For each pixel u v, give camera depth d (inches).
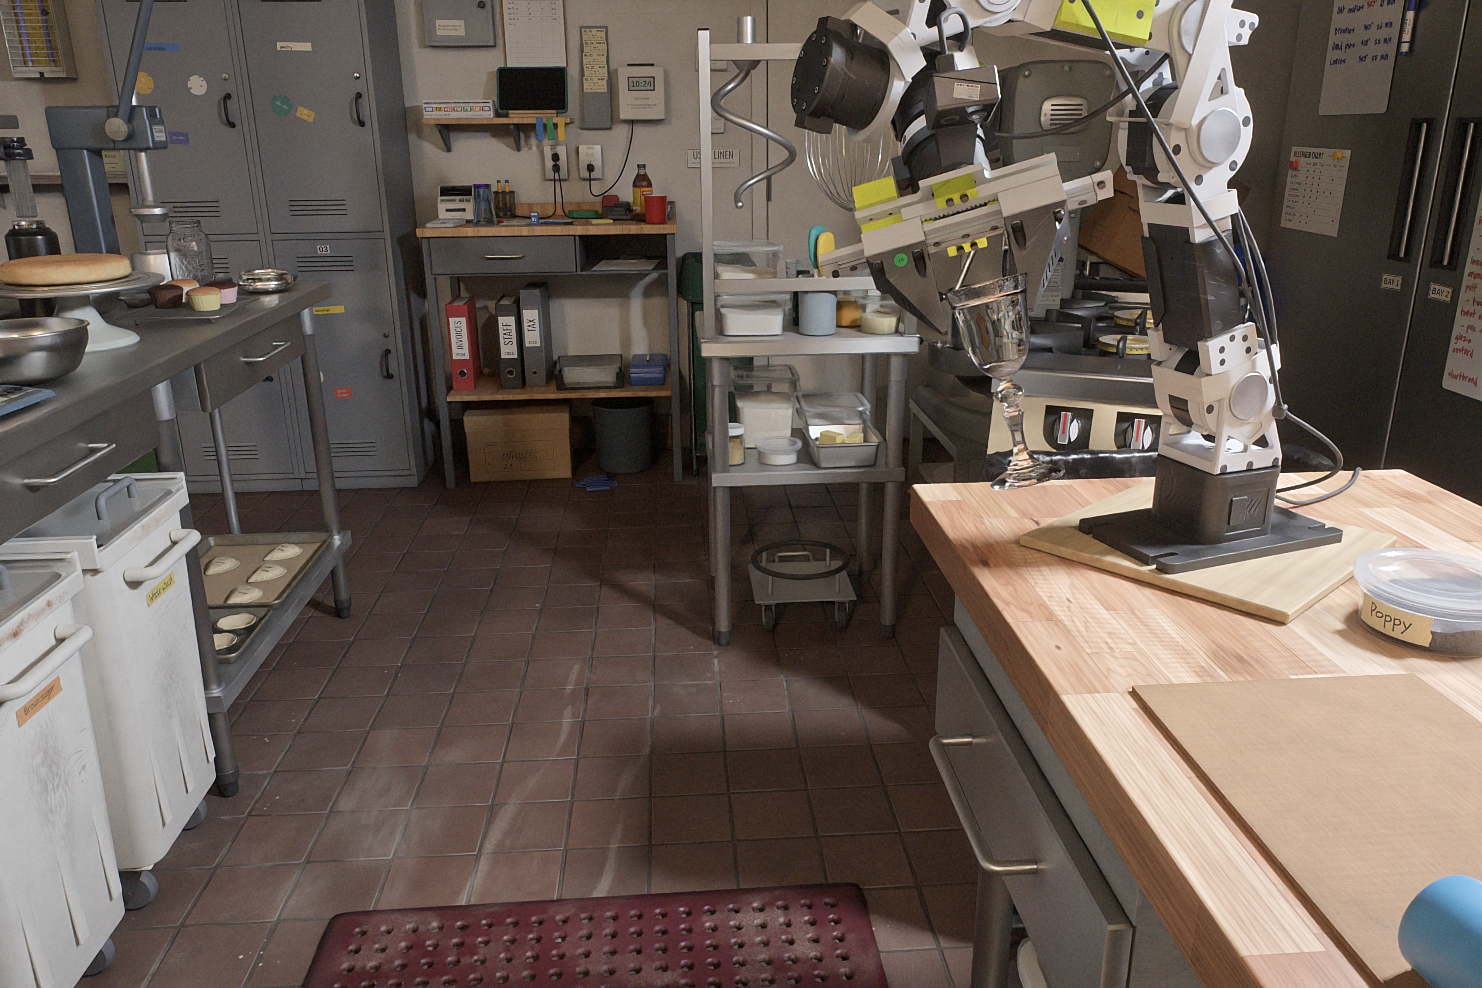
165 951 71.70
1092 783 28.54
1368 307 108.82
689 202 170.50
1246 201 176.73
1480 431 94.31
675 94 165.36
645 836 82.78
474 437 163.63
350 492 161.80
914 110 31.45
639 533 144.53
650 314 175.55
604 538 142.82
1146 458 68.14
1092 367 77.85
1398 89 103.35
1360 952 21.09
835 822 84.21
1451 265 97.07
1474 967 18.62
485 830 83.76
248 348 91.69
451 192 158.71
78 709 63.65
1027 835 32.82
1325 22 114.37
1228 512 39.41
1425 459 101.27
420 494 160.62
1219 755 27.68
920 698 102.32
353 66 144.78
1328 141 114.51
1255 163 174.91
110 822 71.94
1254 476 39.26
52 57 155.58
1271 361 37.91
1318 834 24.58
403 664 109.81
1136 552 39.32
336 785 89.51
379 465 162.08
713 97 99.41
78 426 65.04
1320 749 27.90
